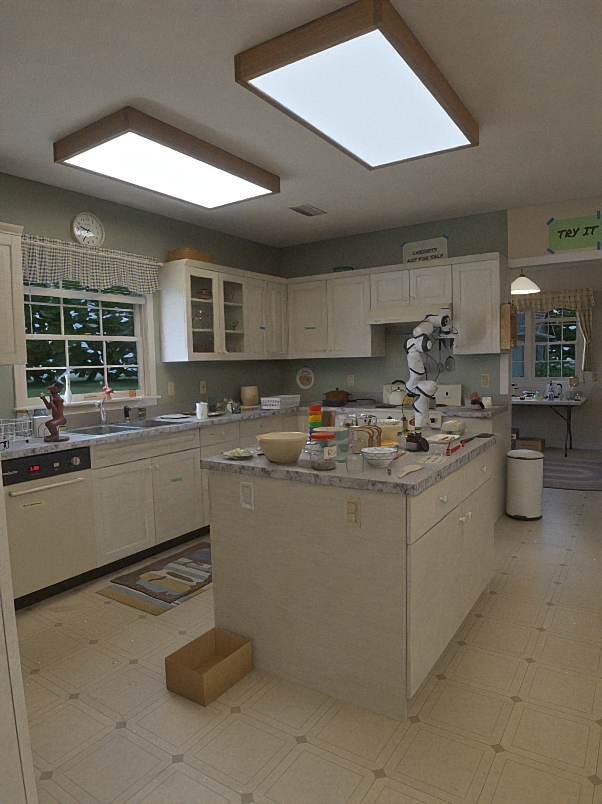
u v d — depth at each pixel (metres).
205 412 3.958
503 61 2.090
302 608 2.048
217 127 2.673
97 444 3.103
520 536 3.758
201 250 4.645
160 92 2.291
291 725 1.842
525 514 4.111
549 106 2.482
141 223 4.072
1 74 2.061
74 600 2.892
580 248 4.008
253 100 2.400
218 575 2.296
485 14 1.785
